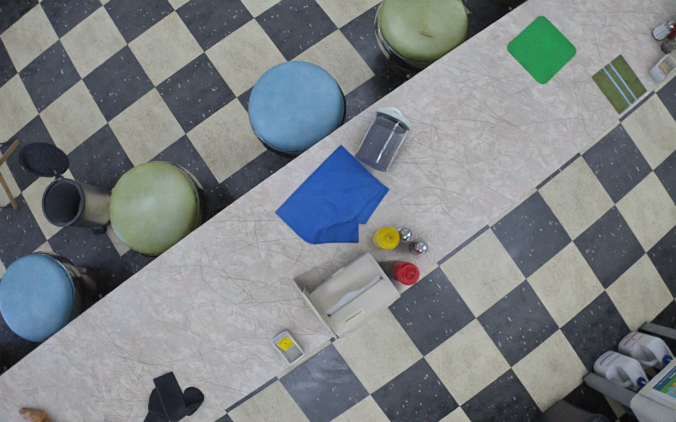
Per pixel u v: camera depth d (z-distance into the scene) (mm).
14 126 2221
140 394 1344
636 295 2080
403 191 1388
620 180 2135
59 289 1712
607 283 2090
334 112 1757
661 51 1417
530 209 2131
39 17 2279
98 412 1340
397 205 1384
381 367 2077
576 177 2141
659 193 2125
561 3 1437
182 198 1735
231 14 2250
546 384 2051
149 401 1326
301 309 1361
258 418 2064
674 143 2147
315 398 2069
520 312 2087
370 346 2087
